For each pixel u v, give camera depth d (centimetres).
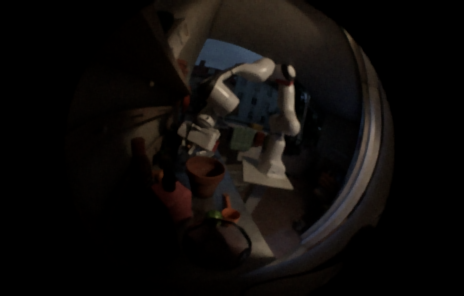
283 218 116.3
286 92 45.6
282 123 50.8
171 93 62.8
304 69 102.9
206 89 30.6
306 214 119.5
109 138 11.2
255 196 70.5
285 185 54.2
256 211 129.1
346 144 151.0
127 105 16.8
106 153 10.1
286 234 85.5
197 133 41.2
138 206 11.7
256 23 39.4
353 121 108.4
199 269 9.1
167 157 42.4
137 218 10.7
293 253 50.5
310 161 278.2
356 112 68.4
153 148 43.6
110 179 10.9
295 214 123.0
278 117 53.8
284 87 45.1
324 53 31.1
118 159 16.2
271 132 60.5
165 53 7.6
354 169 36.6
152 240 9.3
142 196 17.6
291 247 61.5
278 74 38.9
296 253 48.7
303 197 170.3
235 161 180.2
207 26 44.1
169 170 18.1
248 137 124.5
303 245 57.8
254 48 105.2
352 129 121.5
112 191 10.6
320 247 6.6
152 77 18.7
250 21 37.7
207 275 7.6
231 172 183.8
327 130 231.4
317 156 272.0
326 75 72.7
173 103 65.7
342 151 167.1
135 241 5.5
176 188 20.3
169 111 62.4
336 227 31.3
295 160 238.2
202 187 31.0
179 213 19.3
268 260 13.2
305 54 62.0
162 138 58.8
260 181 54.1
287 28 28.8
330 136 219.3
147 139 39.9
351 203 26.8
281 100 49.3
